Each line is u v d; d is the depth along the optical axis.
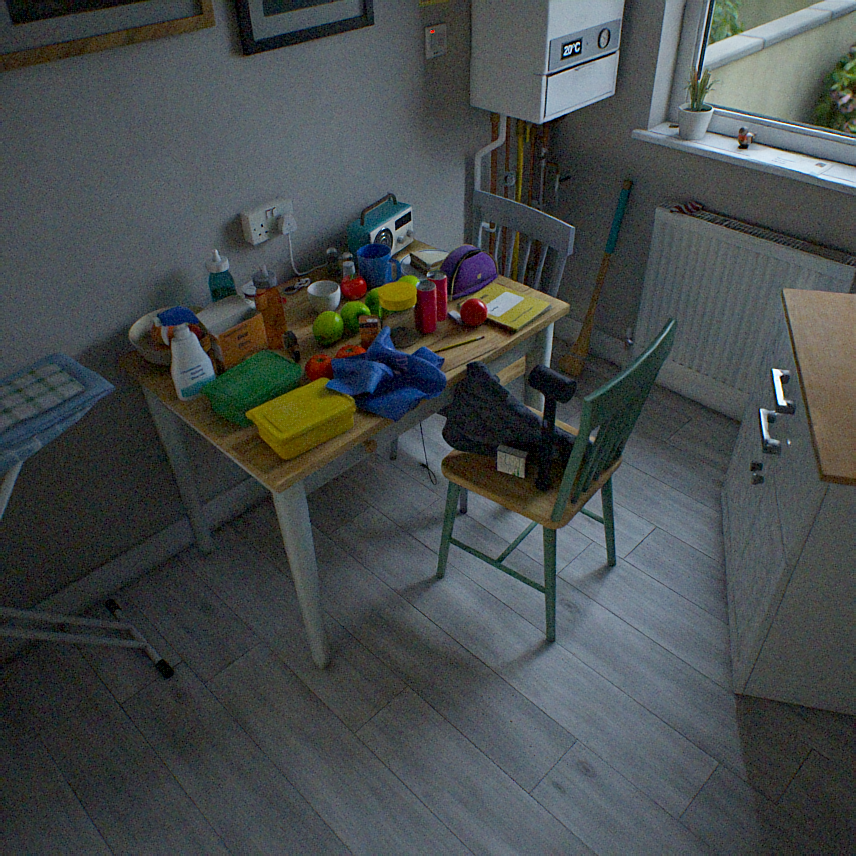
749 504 2.141
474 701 2.033
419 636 2.196
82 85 1.676
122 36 1.670
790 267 2.383
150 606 2.307
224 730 1.990
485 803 1.826
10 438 1.556
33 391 1.648
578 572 2.359
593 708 2.007
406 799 1.839
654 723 1.970
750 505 2.127
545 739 1.945
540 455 1.933
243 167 2.044
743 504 2.220
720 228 2.489
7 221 1.688
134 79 1.748
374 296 2.058
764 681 1.966
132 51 1.719
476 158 2.629
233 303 1.891
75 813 1.837
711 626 2.193
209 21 1.790
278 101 2.033
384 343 1.841
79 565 2.230
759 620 1.863
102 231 1.849
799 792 1.824
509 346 2.011
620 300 3.050
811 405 1.700
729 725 1.960
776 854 1.720
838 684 1.906
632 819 1.788
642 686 2.052
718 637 2.163
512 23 2.272
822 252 2.315
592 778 1.865
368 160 2.338
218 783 1.883
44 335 1.859
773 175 2.393
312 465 1.659
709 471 2.690
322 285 2.147
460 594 2.307
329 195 2.291
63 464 2.049
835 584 1.704
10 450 1.548
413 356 1.816
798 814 1.785
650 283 2.783
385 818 1.806
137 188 1.864
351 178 2.322
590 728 1.965
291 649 2.175
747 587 2.031
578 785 1.853
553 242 2.304
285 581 2.366
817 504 1.582
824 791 1.824
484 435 2.064
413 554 2.435
